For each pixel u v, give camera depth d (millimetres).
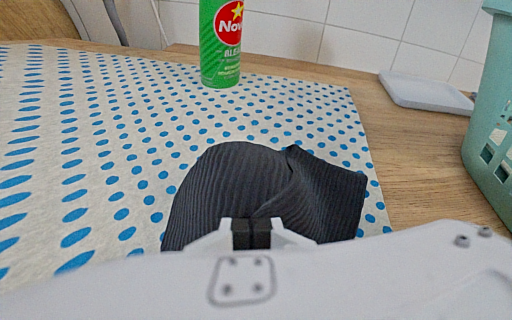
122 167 164
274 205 122
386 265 60
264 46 499
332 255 65
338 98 395
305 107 340
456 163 307
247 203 119
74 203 132
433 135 364
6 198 130
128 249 118
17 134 169
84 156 161
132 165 169
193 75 343
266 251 64
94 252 114
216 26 274
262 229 94
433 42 551
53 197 133
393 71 580
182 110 257
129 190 150
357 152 278
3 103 193
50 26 358
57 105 202
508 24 217
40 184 138
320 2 465
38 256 110
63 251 112
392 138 329
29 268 107
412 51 557
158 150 196
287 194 132
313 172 210
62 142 169
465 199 244
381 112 393
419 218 209
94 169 155
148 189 158
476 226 83
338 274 55
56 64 265
